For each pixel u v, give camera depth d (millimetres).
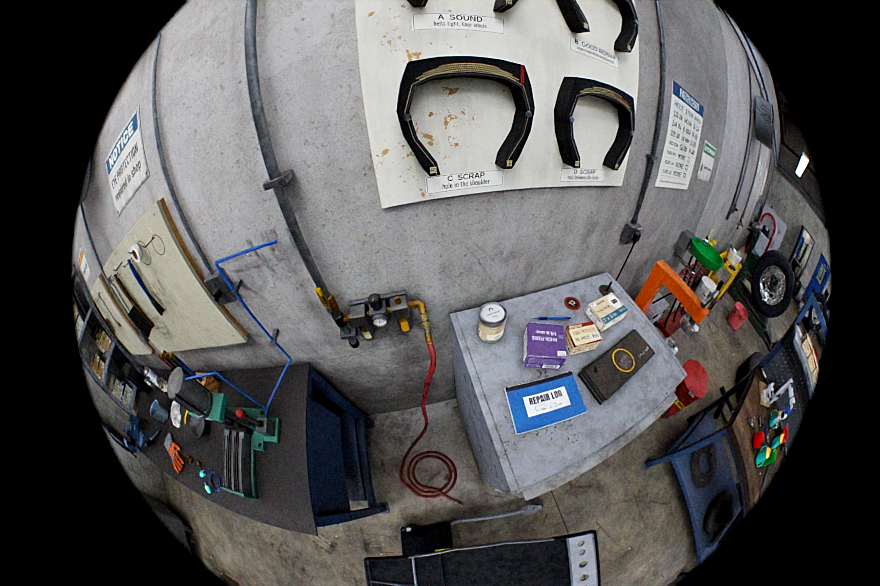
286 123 353
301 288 637
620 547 455
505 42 332
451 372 1217
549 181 596
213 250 453
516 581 265
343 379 1027
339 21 238
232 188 385
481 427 635
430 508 947
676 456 651
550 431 504
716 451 542
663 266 897
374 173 495
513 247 750
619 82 407
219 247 457
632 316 751
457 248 697
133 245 221
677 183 740
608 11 239
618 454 1032
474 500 982
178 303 449
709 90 375
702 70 305
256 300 610
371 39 281
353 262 634
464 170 527
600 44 327
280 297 633
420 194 540
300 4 168
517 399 578
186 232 378
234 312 607
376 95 367
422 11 258
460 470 1141
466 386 782
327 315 734
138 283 306
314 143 406
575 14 244
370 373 1038
